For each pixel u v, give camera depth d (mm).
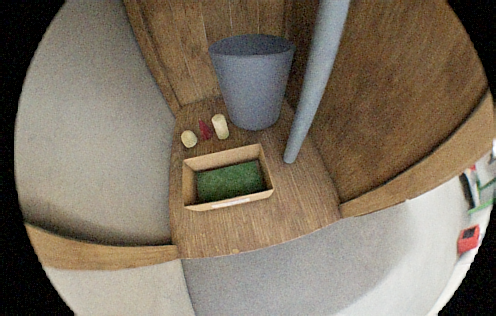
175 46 423
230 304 314
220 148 535
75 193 108
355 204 319
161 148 515
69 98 98
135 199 294
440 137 91
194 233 372
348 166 360
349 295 291
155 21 298
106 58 187
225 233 376
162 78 490
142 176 354
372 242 400
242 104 449
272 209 415
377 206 237
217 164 463
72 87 100
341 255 397
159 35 354
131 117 332
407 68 120
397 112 173
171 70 507
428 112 107
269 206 420
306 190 443
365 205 278
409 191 152
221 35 447
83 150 145
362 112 267
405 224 403
